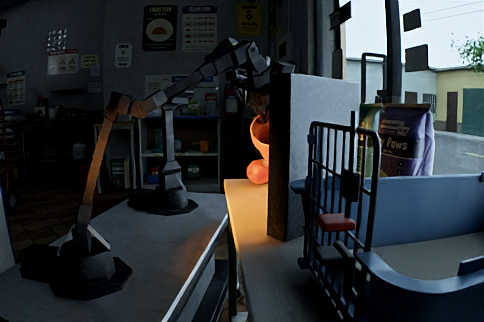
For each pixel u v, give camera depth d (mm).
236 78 987
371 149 934
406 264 405
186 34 3656
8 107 4492
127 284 673
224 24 3682
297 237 592
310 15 2169
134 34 3594
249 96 845
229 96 3670
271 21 3492
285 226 566
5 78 4402
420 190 496
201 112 3807
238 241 582
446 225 501
